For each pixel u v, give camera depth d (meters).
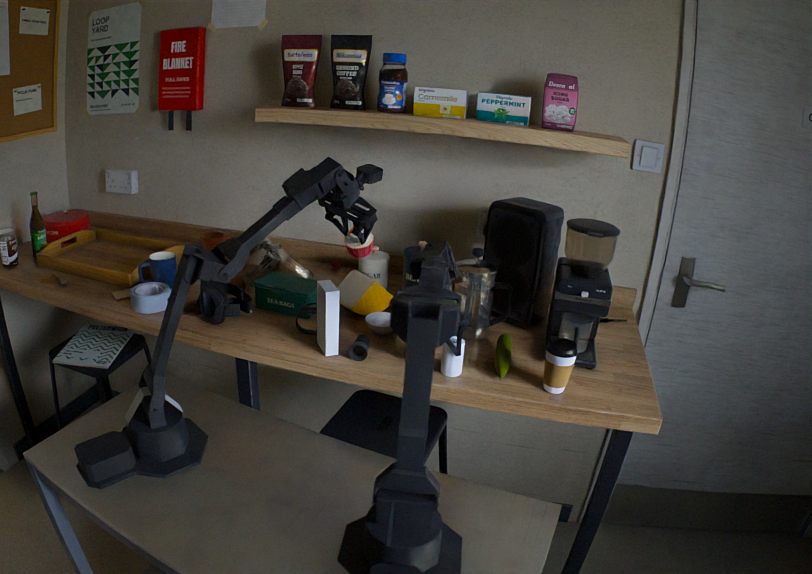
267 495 0.960
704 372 1.577
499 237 1.373
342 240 1.745
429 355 0.765
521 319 1.376
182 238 1.882
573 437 1.764
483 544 0.882
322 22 1.535
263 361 1.203
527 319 1.363
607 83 1.395
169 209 1.883
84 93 1.831
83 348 1.548
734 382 1.559
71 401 2.142
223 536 0.842
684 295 1.518
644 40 1.327
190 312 1.333
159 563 0.781
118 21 1.695
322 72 1.586
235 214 1.816
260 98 1.661
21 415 1.716
